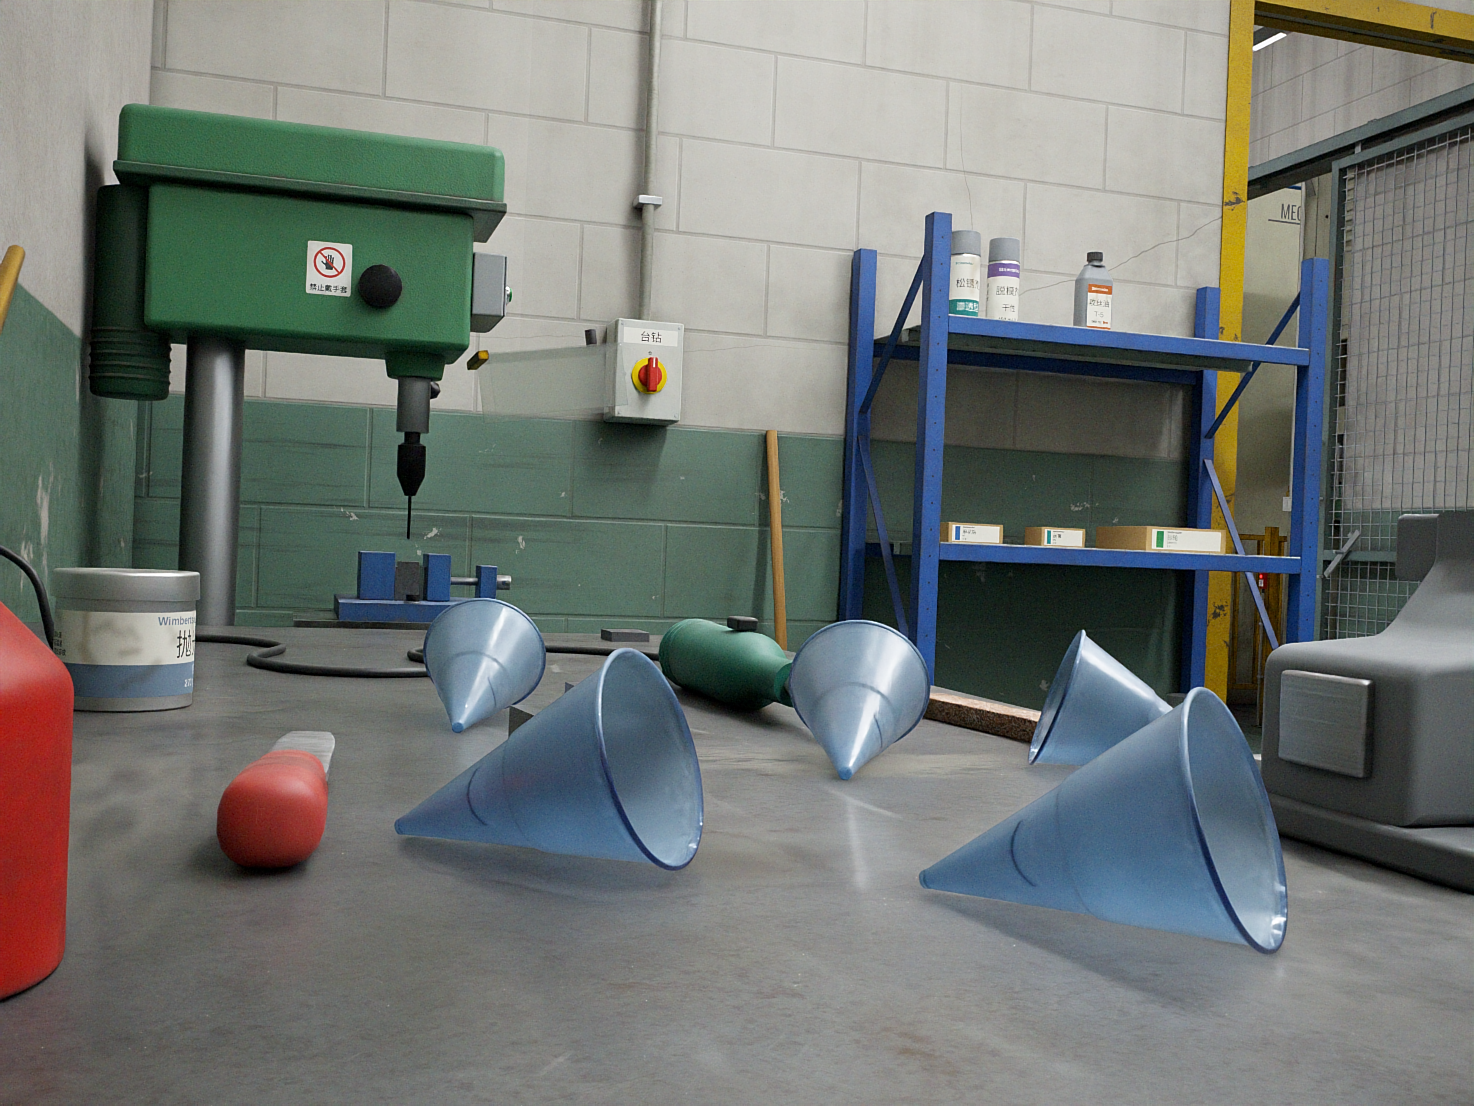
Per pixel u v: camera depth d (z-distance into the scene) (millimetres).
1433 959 365
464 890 398
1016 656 3178
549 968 328
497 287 2055
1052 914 397
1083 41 3203
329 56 2716
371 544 2755
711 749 697
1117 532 2966
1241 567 2870
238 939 341
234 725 714
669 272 2924
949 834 506
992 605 3158
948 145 3107
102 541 2213
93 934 340
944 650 3125
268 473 2696
